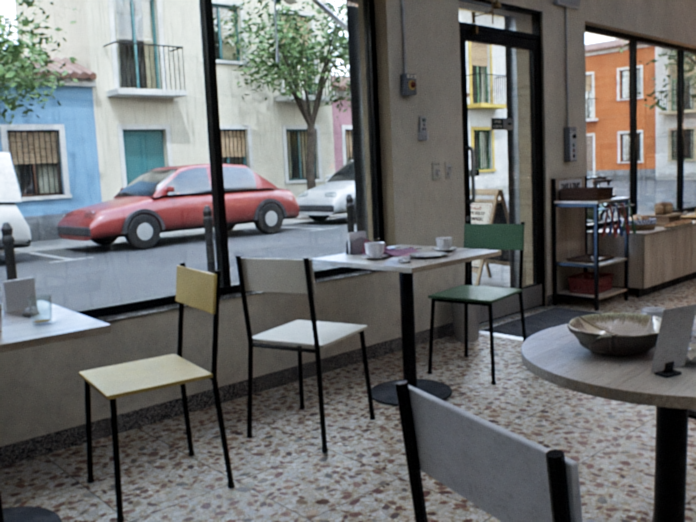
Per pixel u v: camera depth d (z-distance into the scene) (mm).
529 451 907
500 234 4149
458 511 2434
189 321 3563
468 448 1038
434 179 4728
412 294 3657
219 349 3694
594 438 3007
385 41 4383
